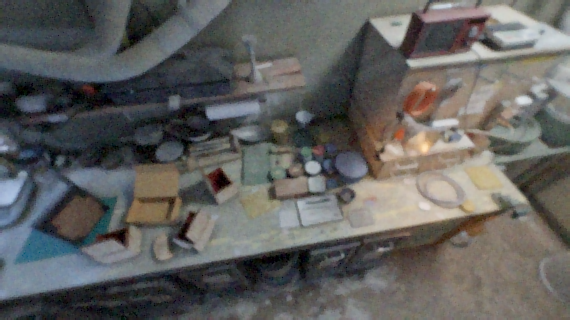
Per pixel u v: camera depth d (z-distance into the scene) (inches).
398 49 38.15
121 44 41.85
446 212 48.00
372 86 48.25
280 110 60.04
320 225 47.11
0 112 38.82
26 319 47.12
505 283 71.55
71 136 55.68
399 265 75.49
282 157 57.88
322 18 44.03
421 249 78.28
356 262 66.27
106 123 54.43
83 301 52.14
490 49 37.34
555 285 68.27
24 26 37.47
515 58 37.98
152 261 43.84
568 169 72.45
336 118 65.71
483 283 71.72
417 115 45.07
